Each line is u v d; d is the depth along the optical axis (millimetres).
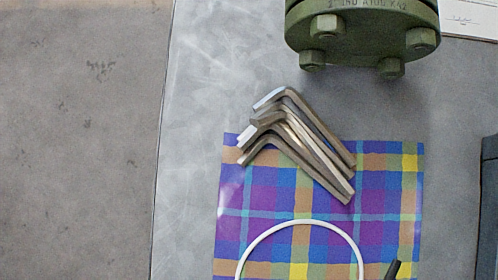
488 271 418
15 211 1318
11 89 1380
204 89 493
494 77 496
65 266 1293
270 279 461
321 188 475
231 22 505
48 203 1323
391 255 464
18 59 1396
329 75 495
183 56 499
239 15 506
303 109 479
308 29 375
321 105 490
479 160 481
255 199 474
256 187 476
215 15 506
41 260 1295
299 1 368
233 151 481
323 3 336
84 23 1413
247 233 468
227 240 467
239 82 494
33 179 1334
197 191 476
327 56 441
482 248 441
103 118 1364
